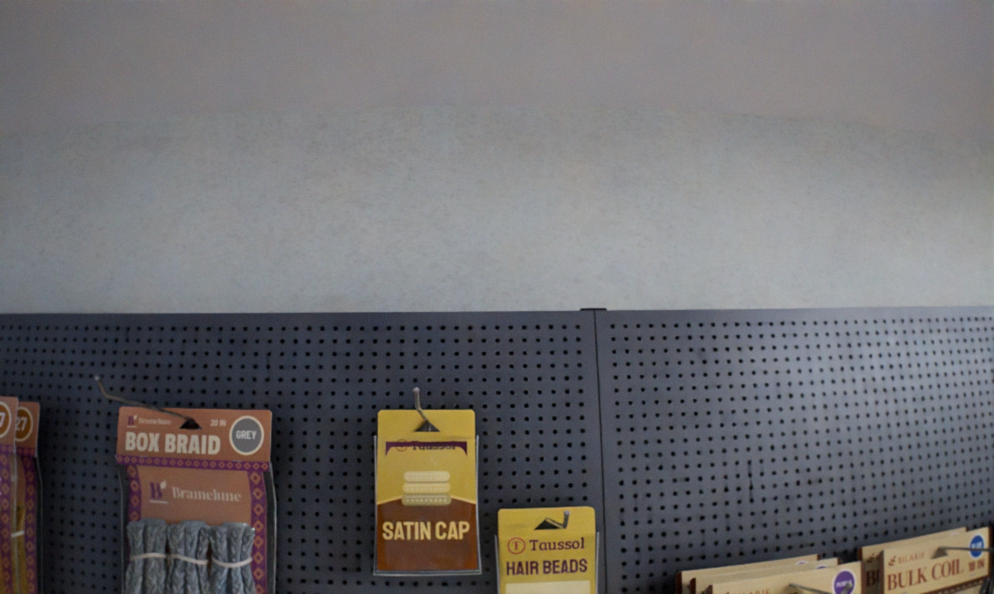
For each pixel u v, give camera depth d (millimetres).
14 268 749
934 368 689
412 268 767
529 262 775
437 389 665
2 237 761
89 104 762
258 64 718
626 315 694
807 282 781
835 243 799
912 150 849
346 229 779
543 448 651
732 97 807
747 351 687
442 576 612
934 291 786
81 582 587
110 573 593
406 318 685
